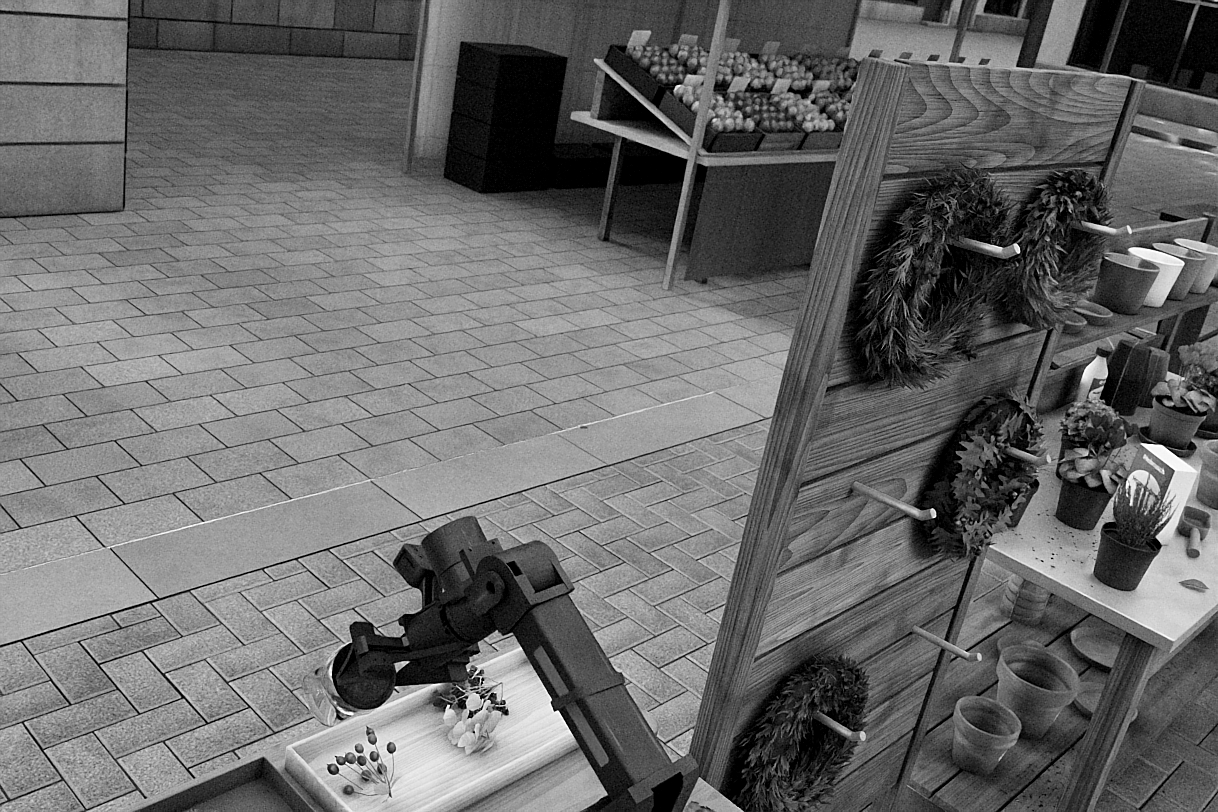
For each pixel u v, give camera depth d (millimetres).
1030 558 2327
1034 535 2427
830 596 1841
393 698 1697
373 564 3485
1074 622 3354
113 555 3298
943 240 1512
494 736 1625
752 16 10012
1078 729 2871
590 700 1075
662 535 3950
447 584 1190
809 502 1665
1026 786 2653
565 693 1089
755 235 6788
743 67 7136
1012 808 2554
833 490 1705
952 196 1516
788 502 1603
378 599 3332
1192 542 2472
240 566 3356
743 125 6434
